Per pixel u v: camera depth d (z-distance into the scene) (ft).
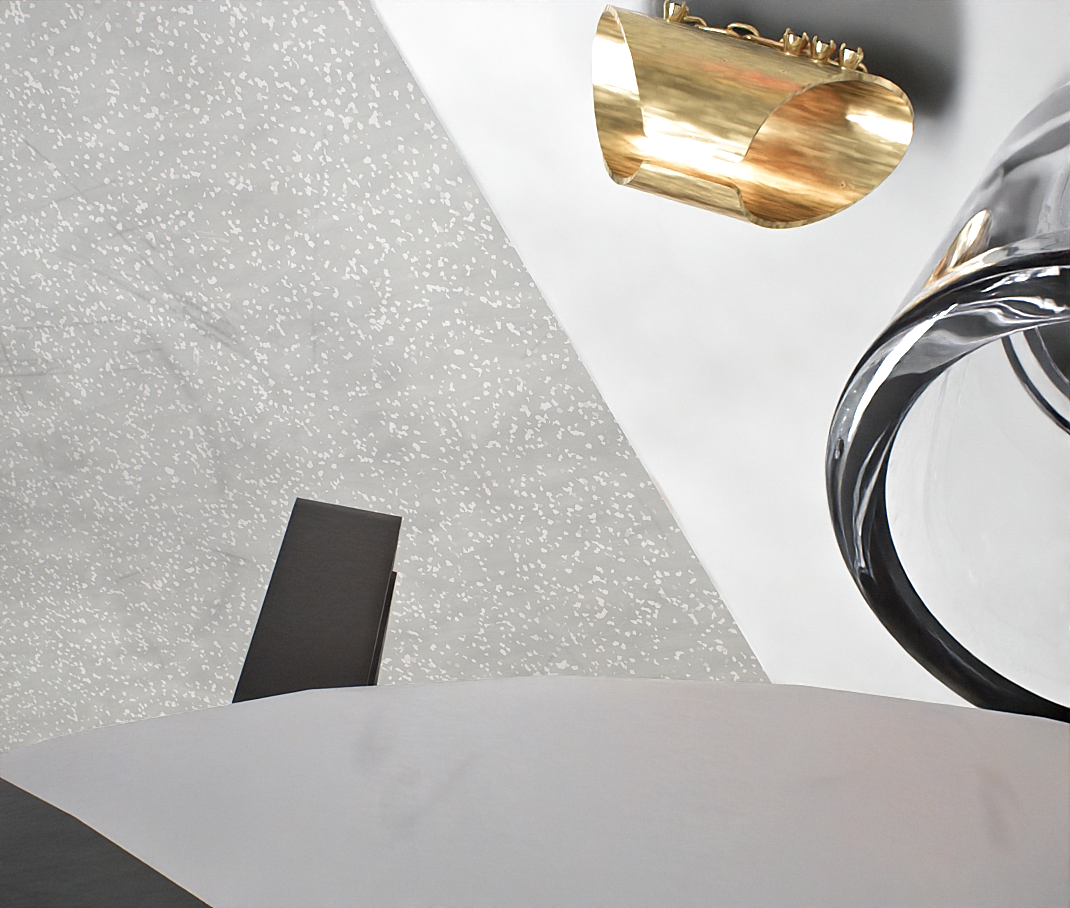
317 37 4.767
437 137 4.794
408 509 5.636
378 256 5.106
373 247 5.095
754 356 0.822
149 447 5.957
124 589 6.443
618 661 5.646
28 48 5.188
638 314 0.835
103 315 5.689
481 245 4.939
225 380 5.636
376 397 5.419
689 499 0.886
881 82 0.684
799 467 0.848
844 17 0.713
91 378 5.879
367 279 5.171
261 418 5.668
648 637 5.534
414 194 4.932
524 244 0.838
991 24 0.691
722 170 0.728
